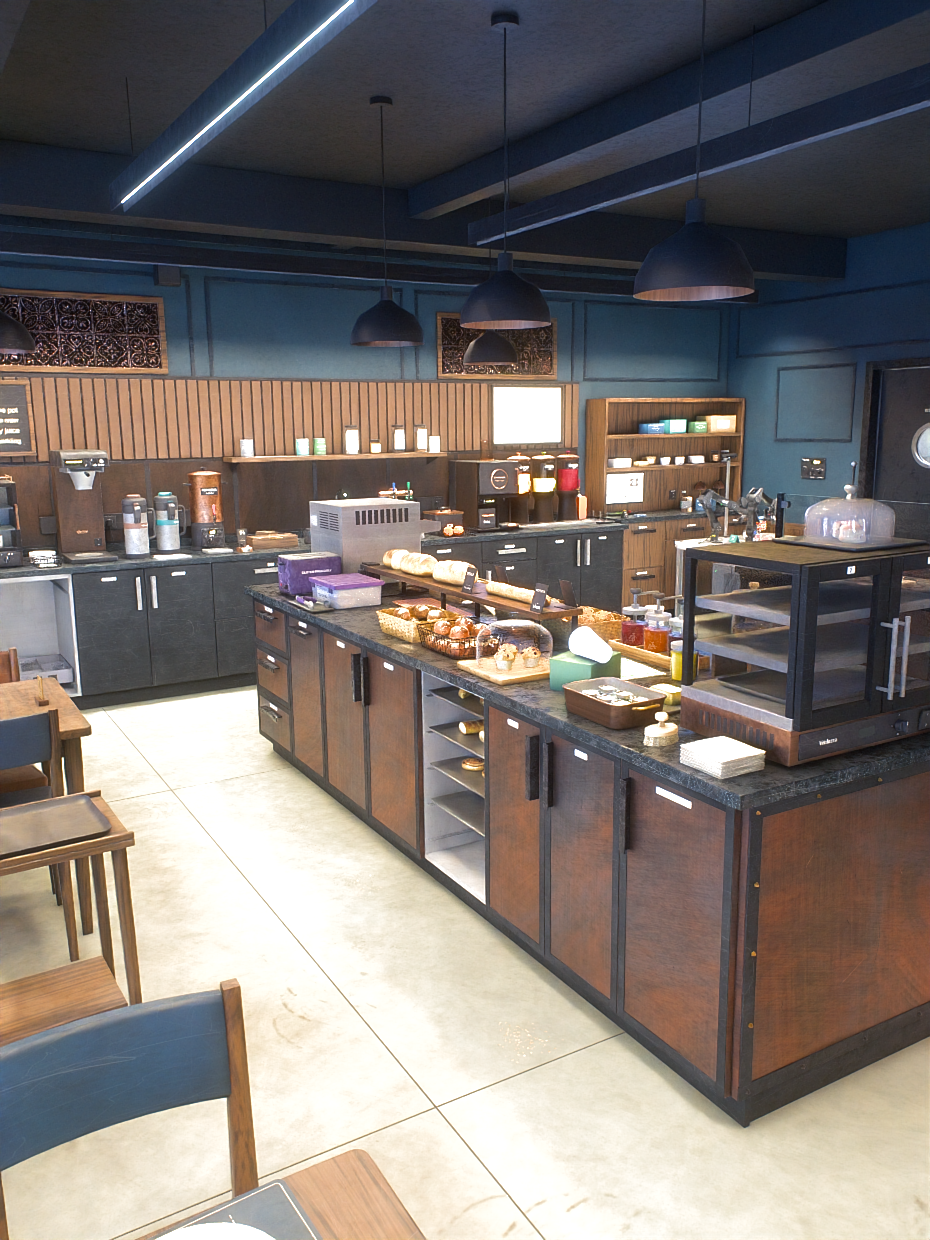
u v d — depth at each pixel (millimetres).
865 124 3317
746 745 2452
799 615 2315
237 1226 1229
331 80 4145
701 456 8932
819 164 5637
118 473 6675
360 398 7441
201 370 6842
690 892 2473
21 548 5978
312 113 4579
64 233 6291
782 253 7670
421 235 6160
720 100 3951
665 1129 2502
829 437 8331
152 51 3822
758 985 2417
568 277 7366
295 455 7248
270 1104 2608
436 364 7726
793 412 8624
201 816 4507
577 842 2873
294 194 5730
